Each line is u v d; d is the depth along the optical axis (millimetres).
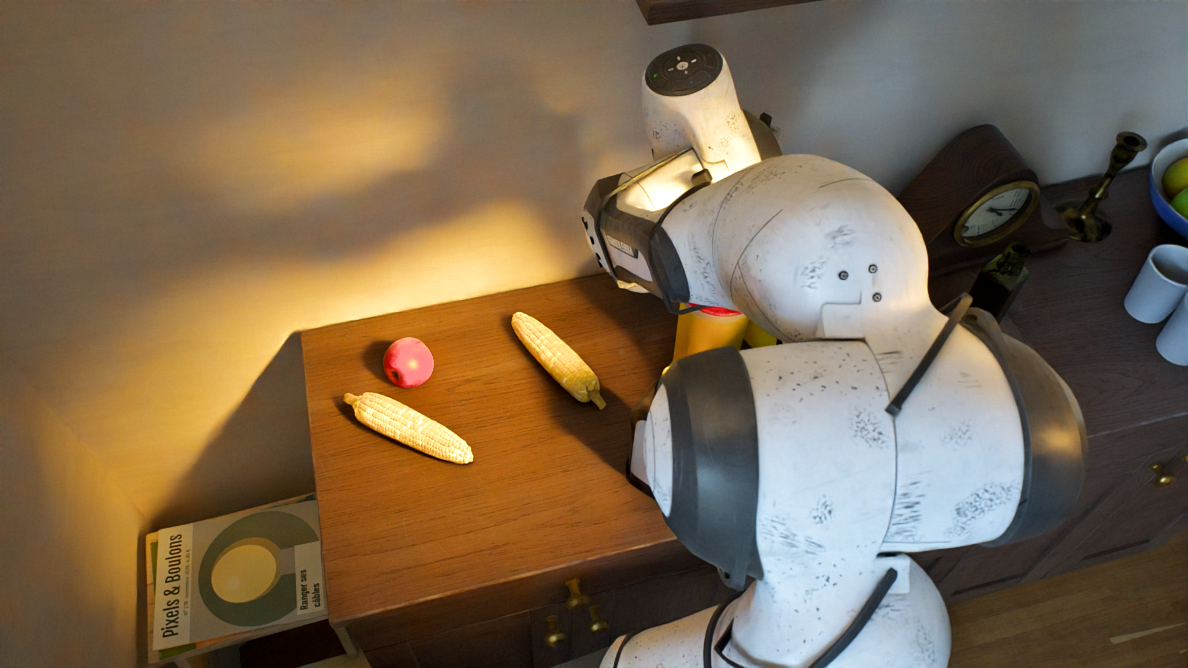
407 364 1226
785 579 453
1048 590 1998
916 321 466
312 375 1284
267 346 1361
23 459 1223
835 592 449
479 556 1126
